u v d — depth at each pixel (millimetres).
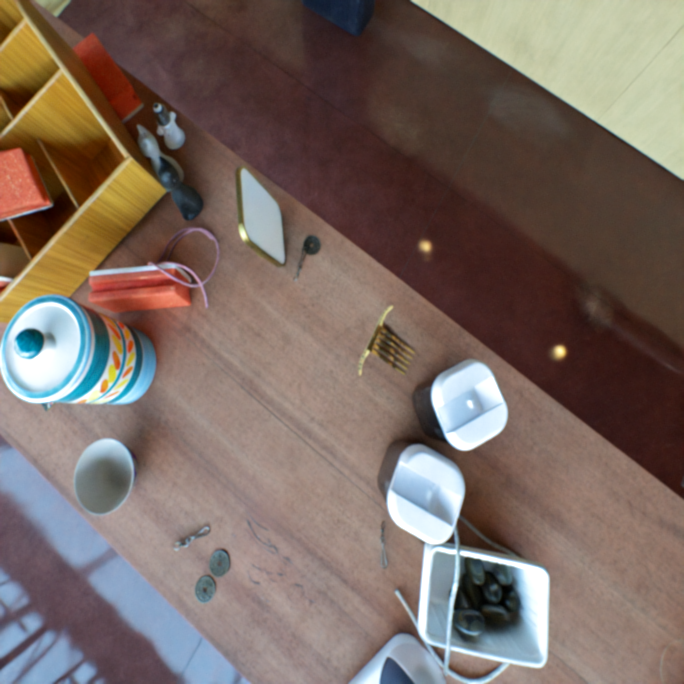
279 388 580
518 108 1929
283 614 518
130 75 691
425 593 456
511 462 560
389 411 574
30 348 387
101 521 540
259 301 607
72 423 567
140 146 550
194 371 584
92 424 567
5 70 500
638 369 1664
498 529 542
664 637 514
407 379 584
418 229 1790
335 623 516
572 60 1768
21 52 500
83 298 606
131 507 544
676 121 1678
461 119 1913
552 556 535
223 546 535
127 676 1416
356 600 522
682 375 1660
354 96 1935
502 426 427
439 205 1816
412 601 522
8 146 506
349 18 1936
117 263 618
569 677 505
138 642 1440
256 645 510
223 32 2011
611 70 1696
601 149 1885
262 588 524
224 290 610
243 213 495
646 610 521
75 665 1422
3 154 476
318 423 570
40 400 404
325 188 1829
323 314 603
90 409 571
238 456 559
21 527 1518
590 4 1563
